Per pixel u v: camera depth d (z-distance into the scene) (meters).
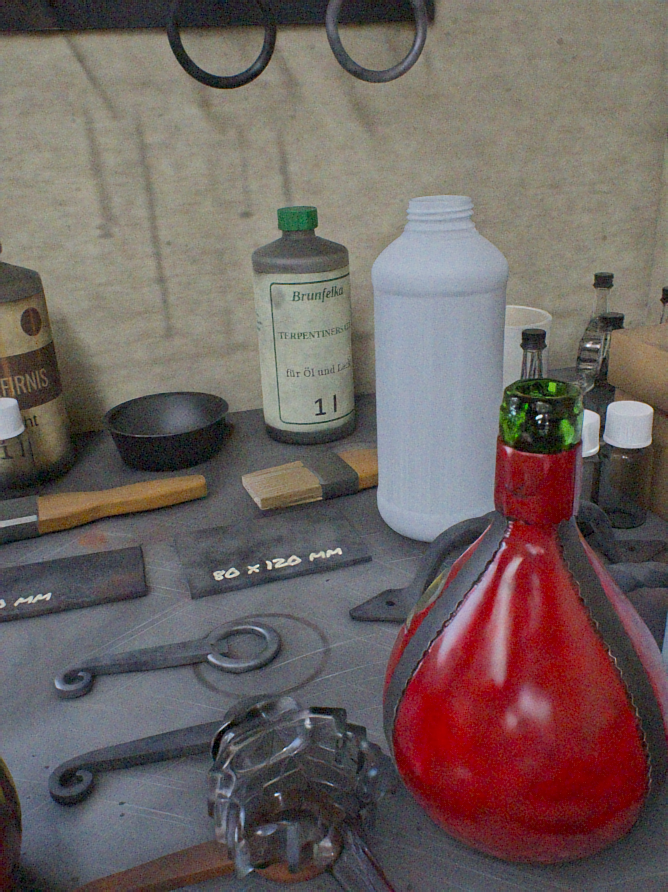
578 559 0.295
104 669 0.440
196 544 0.559
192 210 0.745
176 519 0.605
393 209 0.794
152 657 0.442
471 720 0.289
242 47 0.705
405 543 0.558
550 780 0.282
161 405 0.755
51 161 0.699
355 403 0.820
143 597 0.510
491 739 0.286
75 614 0.496
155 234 0.744
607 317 0.646
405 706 0.312
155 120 0.709
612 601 0.299
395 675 0.323
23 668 0.450
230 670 0.437
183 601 0.504
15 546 0.578
